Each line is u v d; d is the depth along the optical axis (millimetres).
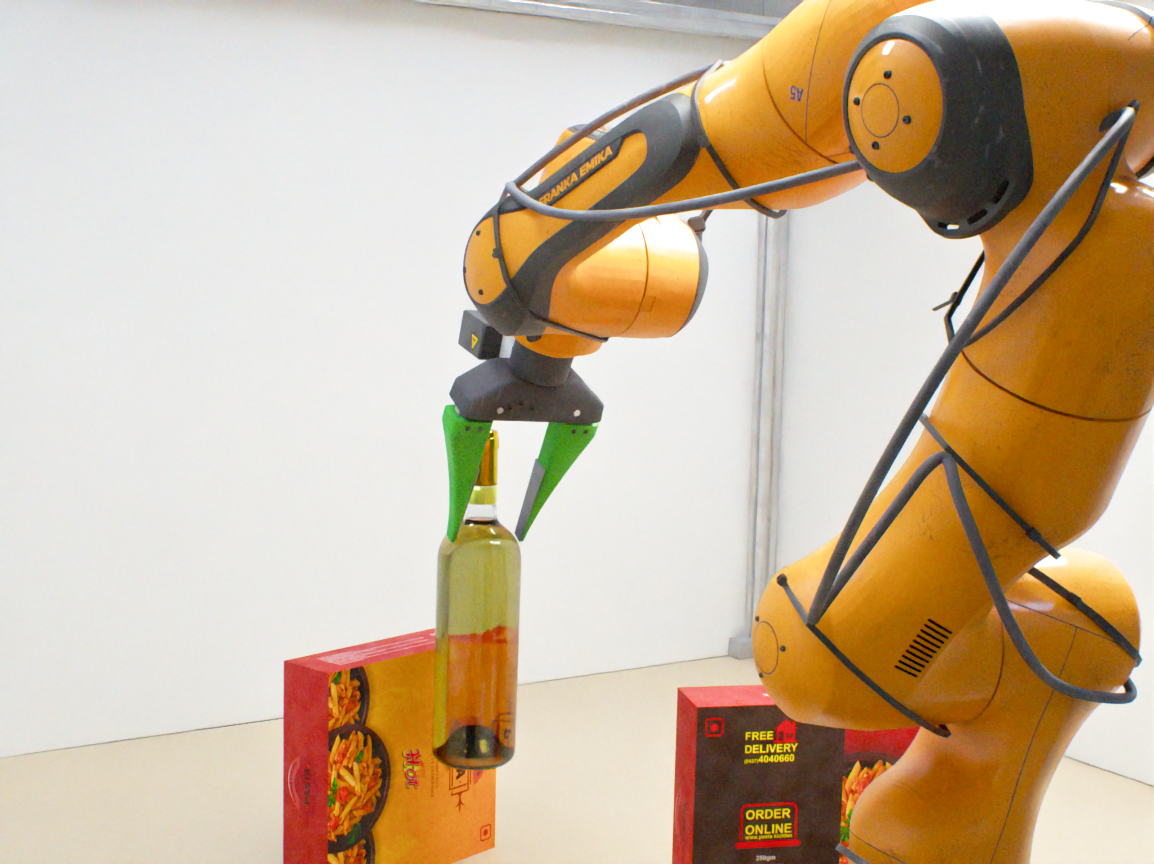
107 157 1816
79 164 1800
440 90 2025
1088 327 834
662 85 1090
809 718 951
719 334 2301
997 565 905
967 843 966
